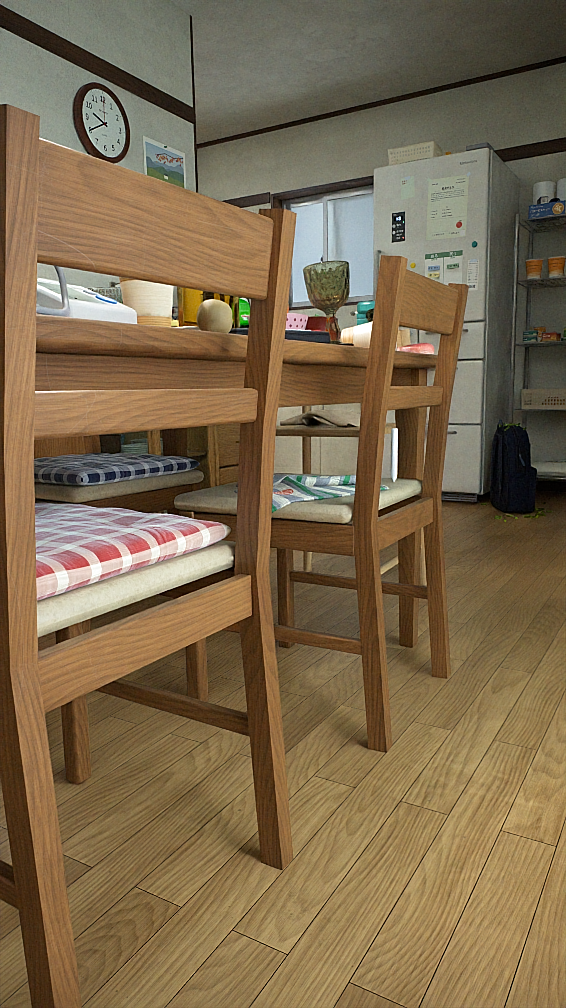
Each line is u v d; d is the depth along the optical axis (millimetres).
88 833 1025
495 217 3682
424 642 1768
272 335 826
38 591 660
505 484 3520
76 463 1641
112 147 2968
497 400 3966
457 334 1422
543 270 4102
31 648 604
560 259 3737
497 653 1686
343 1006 730
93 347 702
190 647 1409
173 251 674
